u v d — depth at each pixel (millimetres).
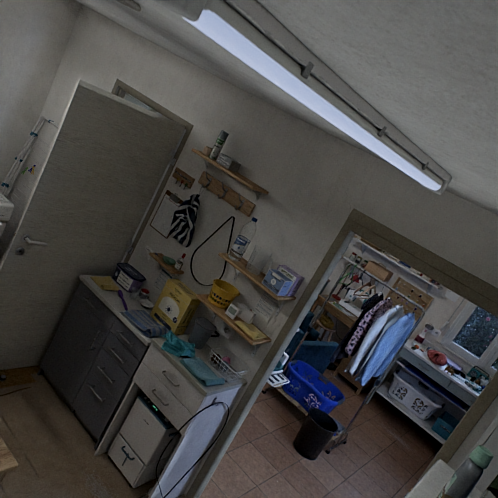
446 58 483
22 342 3537
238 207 3204
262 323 3080
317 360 5610
